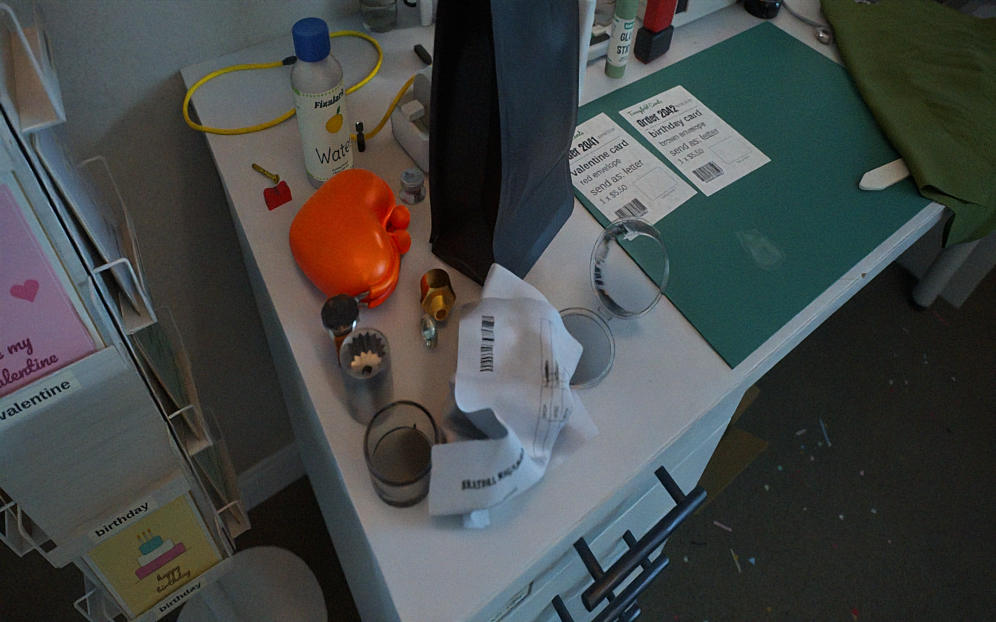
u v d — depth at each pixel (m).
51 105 0.377
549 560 0.367
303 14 0.716
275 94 0.637
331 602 1.062
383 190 0.488
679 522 0.447
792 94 0.672
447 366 0.431
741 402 1.195
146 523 0.589
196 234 0.786
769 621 1.068
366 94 0.642
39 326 0.414
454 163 0.461
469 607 0.332
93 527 0.526
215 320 0.880
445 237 0.494
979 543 1.171
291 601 1.044
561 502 0.372
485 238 0.471
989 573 1.136
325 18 0.735
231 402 0.990
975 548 1.165
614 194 0.552
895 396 1.374
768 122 0.635
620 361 0.439
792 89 0.678
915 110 0.654
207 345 0.896
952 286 1.543
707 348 0.449
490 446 0.325
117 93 0.639
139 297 0.500
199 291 0.836
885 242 0.529
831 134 0.626
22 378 0.424
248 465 1.104
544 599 0.498
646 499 0.533
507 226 0.449
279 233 0.508
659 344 0.450
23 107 0.374
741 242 0.519
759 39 0.749
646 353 0.444
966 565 1.144
